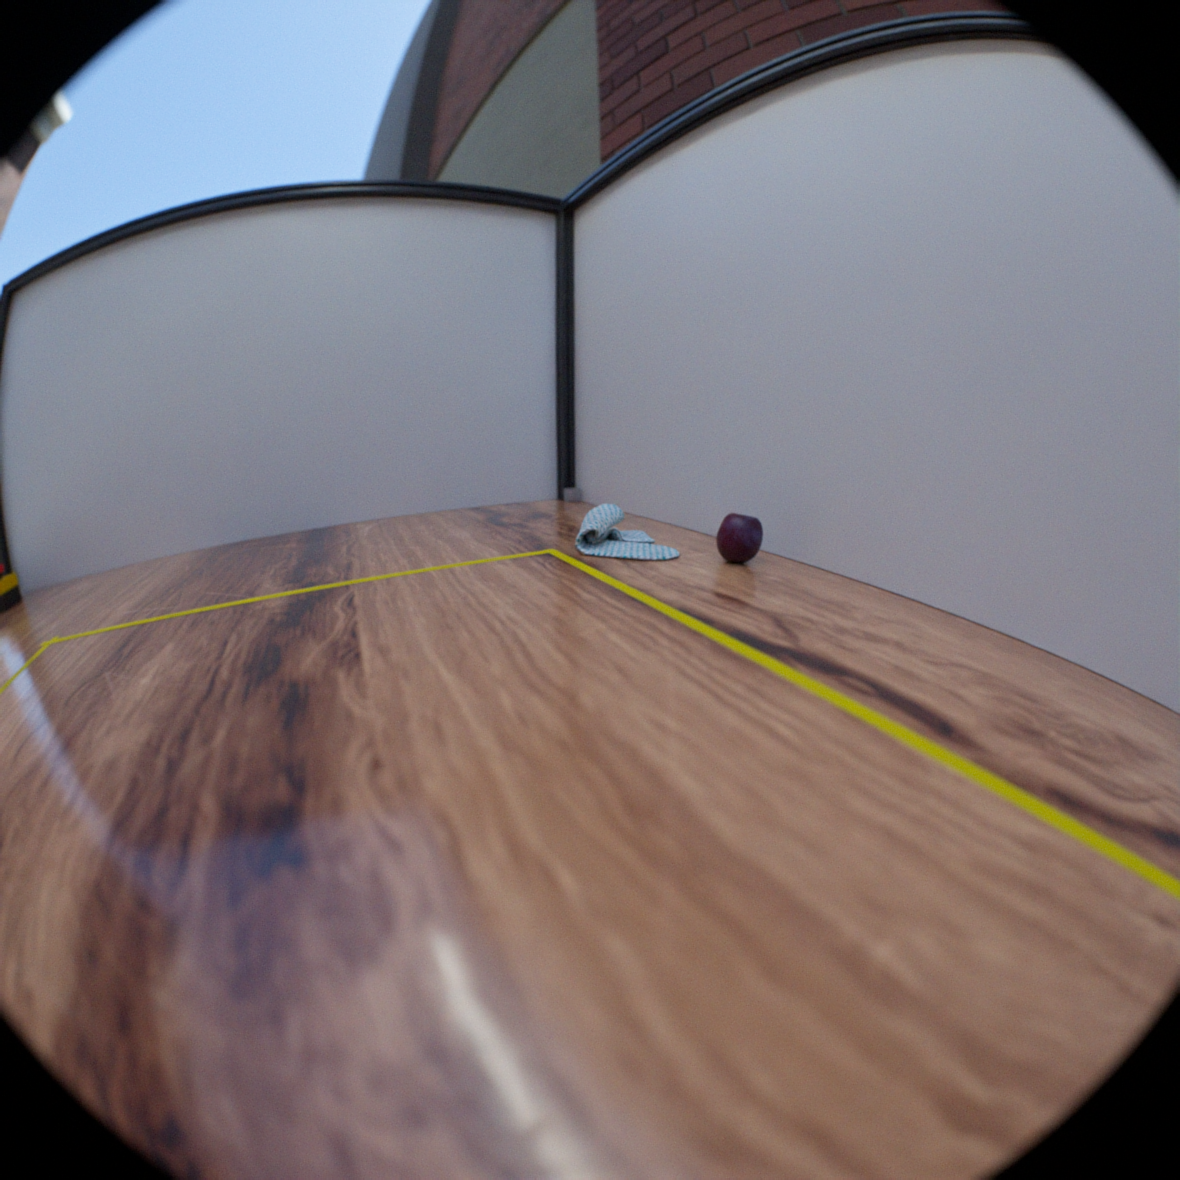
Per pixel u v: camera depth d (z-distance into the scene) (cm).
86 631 26.9
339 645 28.3
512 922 10.8
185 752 15.6
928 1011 5.5
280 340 57.8
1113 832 7.1
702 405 56.5
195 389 52.3
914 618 31.6
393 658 26.8
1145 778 8.1
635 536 57.0
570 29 60.8
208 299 47.7
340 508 72.8
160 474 53.0
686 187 46.4
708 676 24.8
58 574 43.5
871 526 38.8
